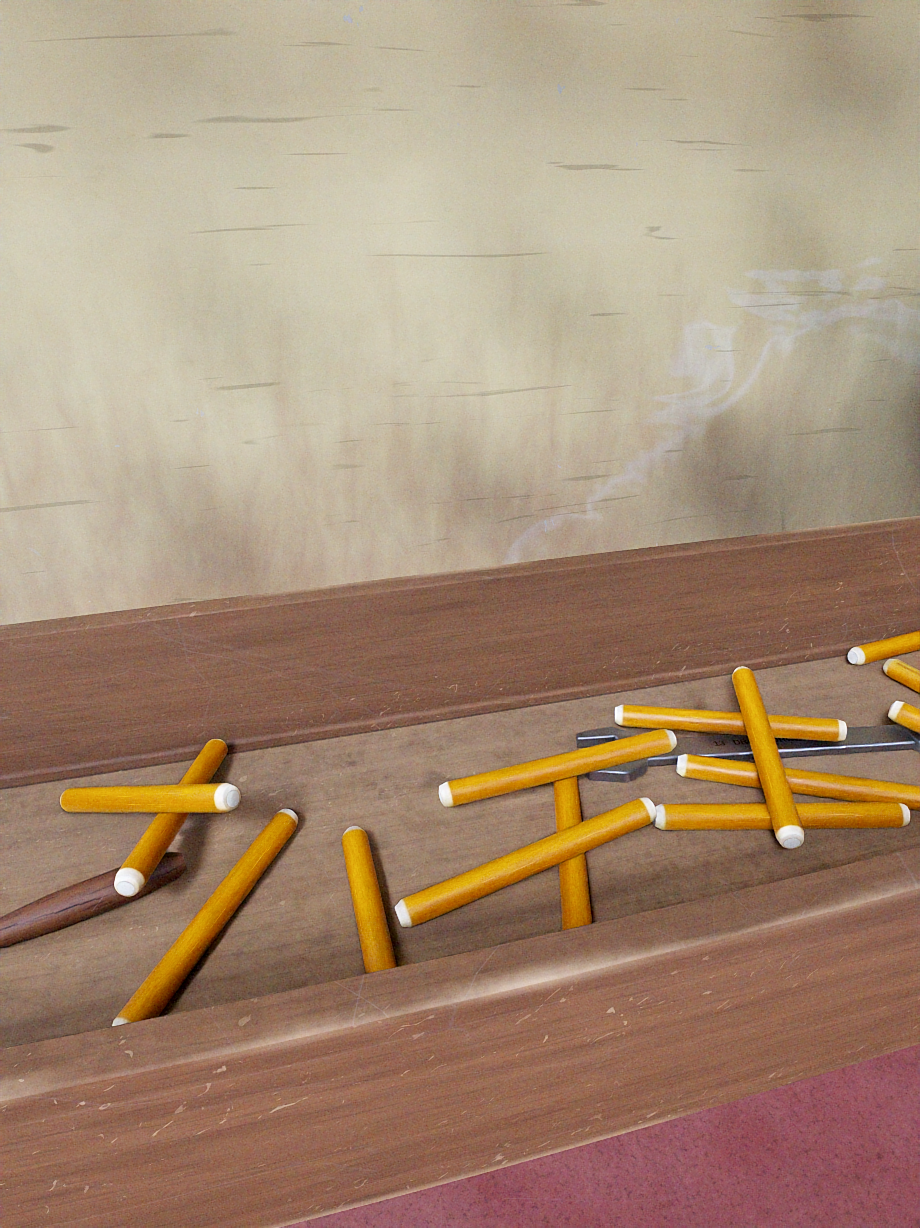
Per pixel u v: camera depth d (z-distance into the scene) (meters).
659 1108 0.212
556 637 0.372
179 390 0.560
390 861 0.292
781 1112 0.400
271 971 0.250
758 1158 0.380
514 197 0.553
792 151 0.584
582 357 0.622
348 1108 0.177
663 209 0.582
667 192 0.577
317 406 0.590
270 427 0.588
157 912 0.272
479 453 0.639
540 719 0.368
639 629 0.382
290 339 0.562
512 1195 0.368
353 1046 0.166
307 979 0.248
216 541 0.620
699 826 0.299
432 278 0.566
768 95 0.561
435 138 0.524
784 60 0.552
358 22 0.482
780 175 0.590
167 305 0.532
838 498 0.749
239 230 0.521
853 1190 0.366
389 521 0.648
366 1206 0.365
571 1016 0.180
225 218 0.516
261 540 0.629
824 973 0.200
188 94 0.478
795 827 0.279
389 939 0.252
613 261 0.592
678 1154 0.383
